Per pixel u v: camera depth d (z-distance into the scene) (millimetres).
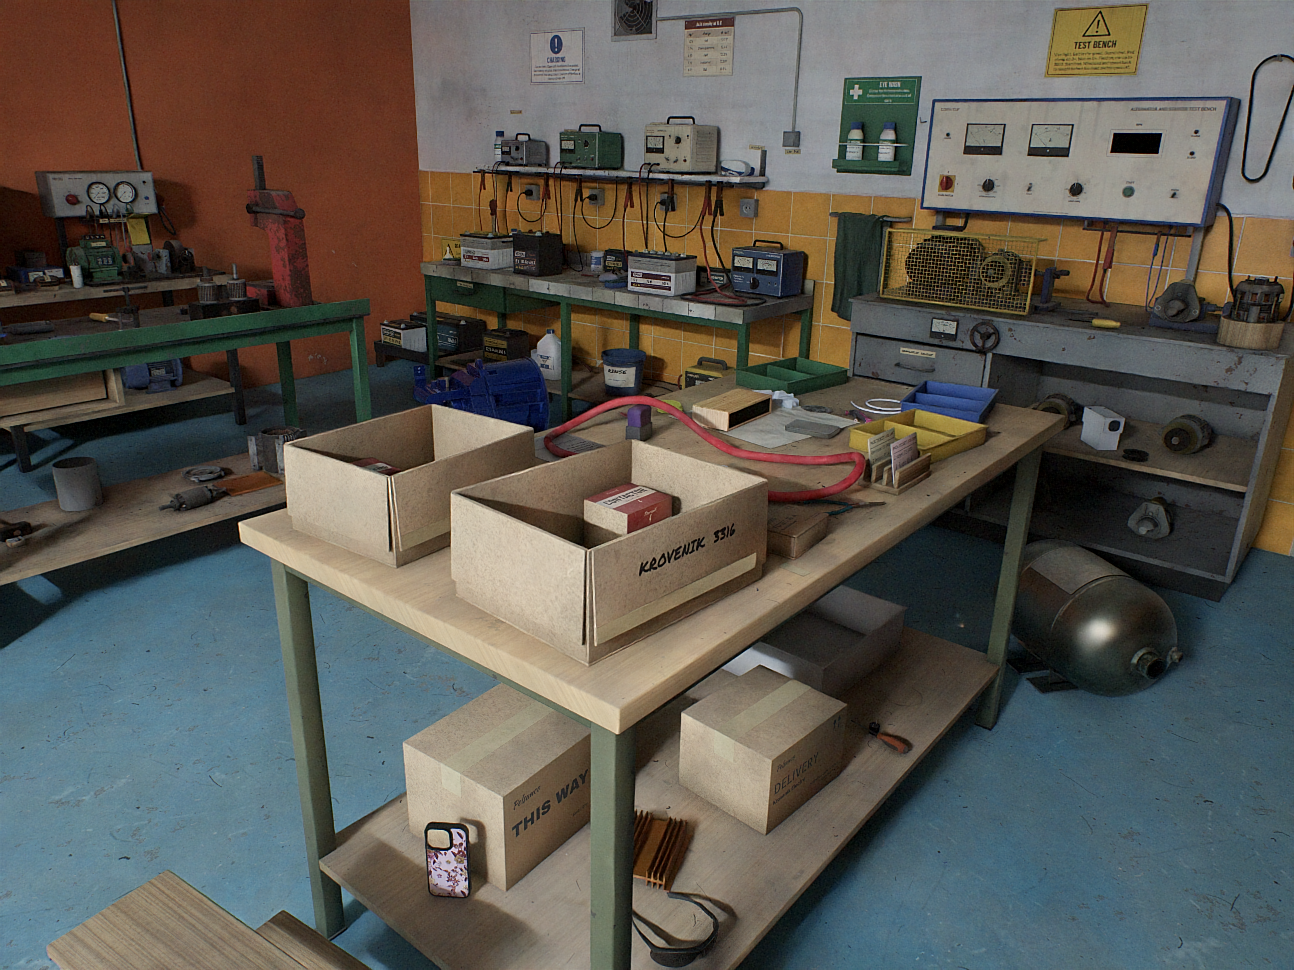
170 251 4548
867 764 2003
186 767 2248
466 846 1589
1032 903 1897
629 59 4890
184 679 2607
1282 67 3214
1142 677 2454
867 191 4255
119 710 2463
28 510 3156
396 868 1692
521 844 1650
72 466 3222
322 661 2711
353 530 1377
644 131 4626
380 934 1791
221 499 3285
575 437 1960
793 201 4491
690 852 1745
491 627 1200
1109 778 2278
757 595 1299
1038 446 2198
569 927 1574
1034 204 3635
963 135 3738
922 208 3914
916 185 4107
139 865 1946
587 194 5284
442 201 6061
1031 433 2061
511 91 5463
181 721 2422
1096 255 3717
